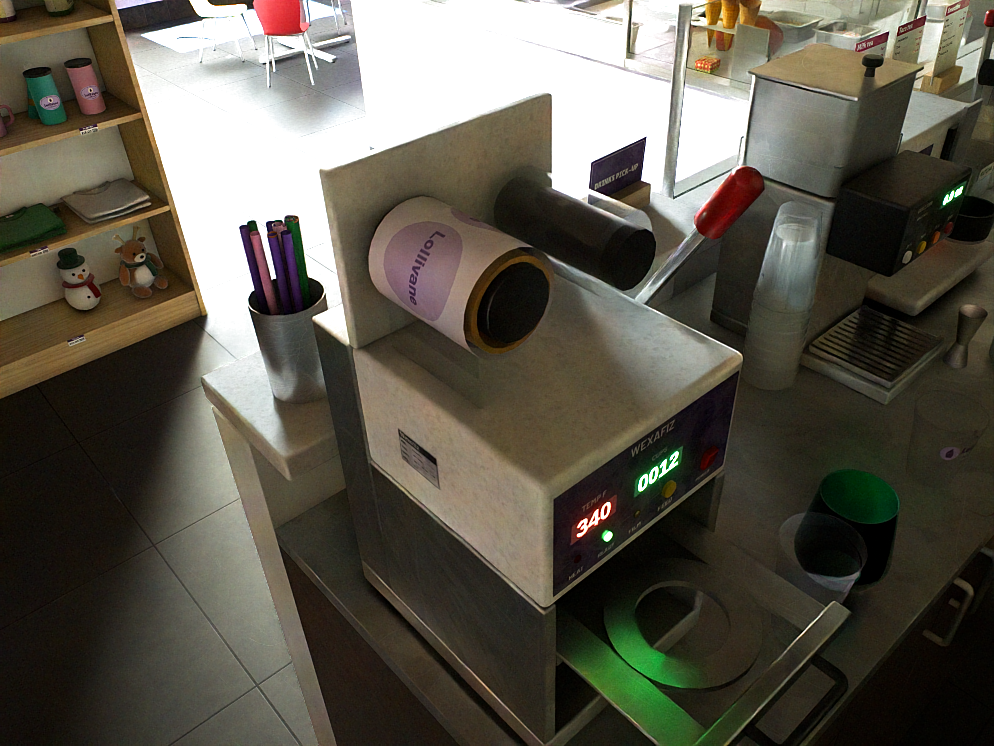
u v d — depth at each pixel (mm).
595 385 736
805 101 1229
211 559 2312
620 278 745
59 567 2308
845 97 1180
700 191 1652
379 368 772
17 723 1939
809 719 706
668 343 783
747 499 1193
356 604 1072
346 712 1341
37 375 2977
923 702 1707
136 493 2529
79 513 2470
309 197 4145
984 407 1334
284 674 2017
